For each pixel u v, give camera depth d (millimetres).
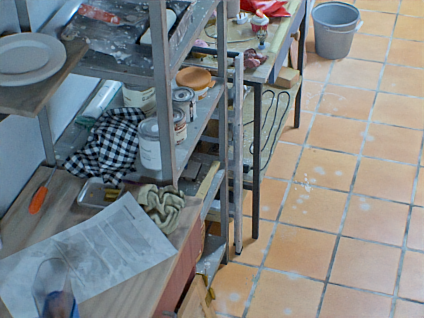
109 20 2125
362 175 3520
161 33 1924
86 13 2128
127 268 1998
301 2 3128
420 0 4679
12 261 2027
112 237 2083
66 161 2293
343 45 4165
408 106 3896
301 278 3076
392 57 4229
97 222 2126
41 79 1823
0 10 1995
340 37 4118
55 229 2113
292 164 3590
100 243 2067
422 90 3993
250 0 3034
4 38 1945
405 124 3788
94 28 2120
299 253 3175
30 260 2028
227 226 3023
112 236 2086
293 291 3028
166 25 1938
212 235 3097
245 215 3351
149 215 2132
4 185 2173
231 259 3161
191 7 2176
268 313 2951
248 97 3478
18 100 1790
